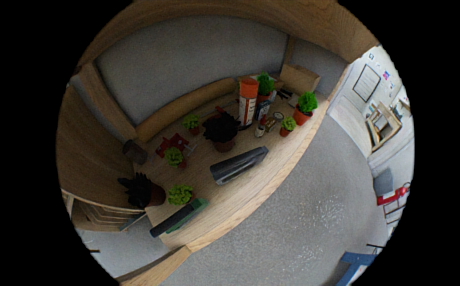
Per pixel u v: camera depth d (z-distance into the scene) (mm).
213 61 478
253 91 290
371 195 323
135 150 283
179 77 429
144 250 224
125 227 229
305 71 678
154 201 218
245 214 272
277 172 345
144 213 317
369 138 791
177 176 327
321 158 589
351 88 1245
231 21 274
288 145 403
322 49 426
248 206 286
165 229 133
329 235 293
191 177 329
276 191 490
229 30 331
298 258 258
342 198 413
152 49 203
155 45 197
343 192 435
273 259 283
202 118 473
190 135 420
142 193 195
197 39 302
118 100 238
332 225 328
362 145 681
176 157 272
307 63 694
